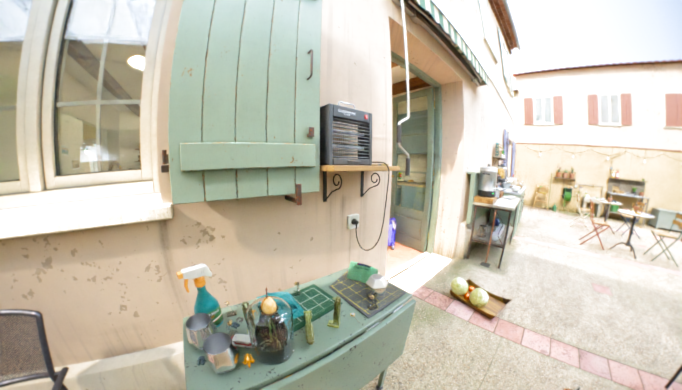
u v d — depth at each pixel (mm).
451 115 2232
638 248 1665
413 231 2792
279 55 652
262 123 667
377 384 856
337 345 502
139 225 525
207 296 490
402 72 2875
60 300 334
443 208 2475
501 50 3868
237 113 613
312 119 773
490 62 3063
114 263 470
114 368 406
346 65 972
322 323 583
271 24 616
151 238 554
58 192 395
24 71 243
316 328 560
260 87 639
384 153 1244
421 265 2313
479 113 2543
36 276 284
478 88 2480
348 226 1114
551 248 2343
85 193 466
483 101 2684
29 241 274
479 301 1394
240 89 602
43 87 307
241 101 613
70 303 357
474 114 2377
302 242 958
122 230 487
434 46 1544
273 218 851
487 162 3063
